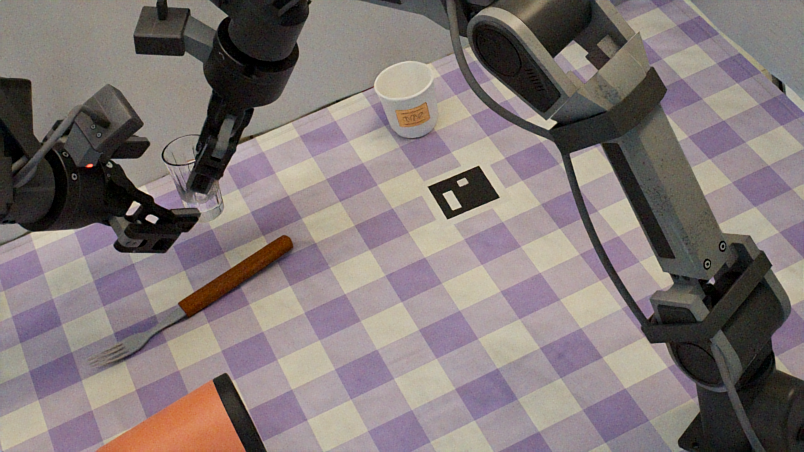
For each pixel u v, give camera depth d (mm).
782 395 1257
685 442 1327
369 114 1741
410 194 1629
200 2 1639
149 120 1677
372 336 1485
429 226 1588
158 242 1446
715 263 1219
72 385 1500
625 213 1557
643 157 1173
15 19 1558
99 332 1548
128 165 1692
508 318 1475
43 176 1350
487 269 1529
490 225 1575
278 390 1453
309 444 1398
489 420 1386
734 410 1272
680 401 1368
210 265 1596
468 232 1572
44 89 1609
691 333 1215
